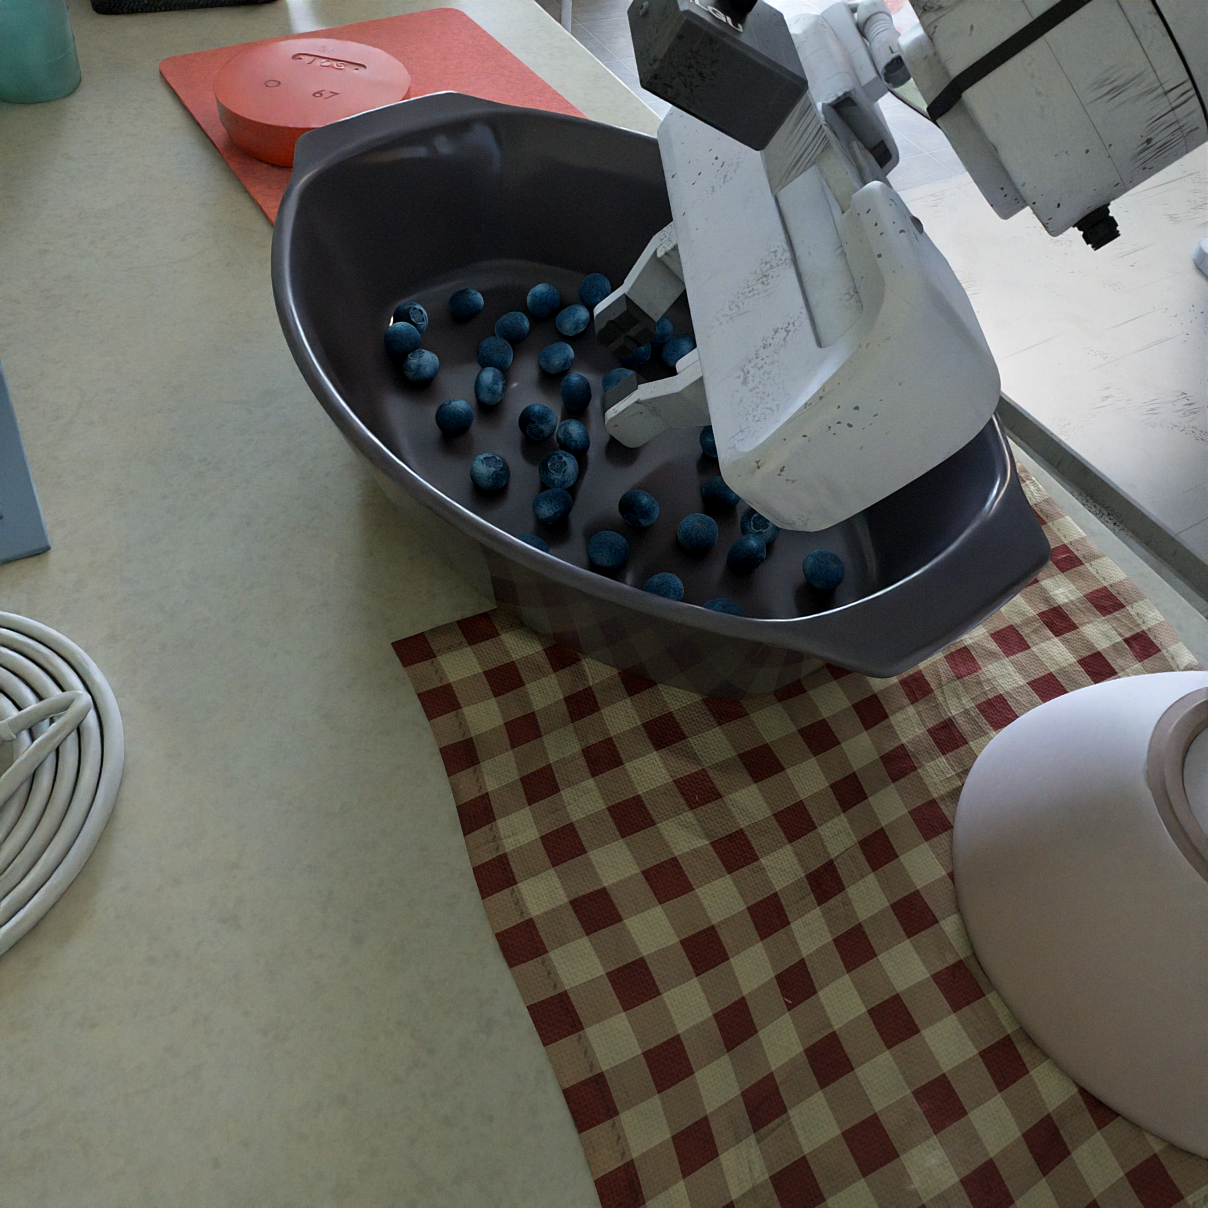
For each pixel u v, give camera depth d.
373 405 0.448
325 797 0.349
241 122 0.574
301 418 0.465
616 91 0.679
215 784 0.350
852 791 0.361
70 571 0.403
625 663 0.367
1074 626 0.415
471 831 0.343
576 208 0.496
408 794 0.352
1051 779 0.322
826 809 0.356
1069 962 0.299
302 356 0.367
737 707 0.380
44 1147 0.279
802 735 0.375
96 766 0.346
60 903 0.321
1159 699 0.321
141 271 0.526
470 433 0.448
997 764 0.349
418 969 0.315
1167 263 0.635
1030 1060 0.308
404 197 0.476
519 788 0.355
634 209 0.487
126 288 0.517
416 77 0.666
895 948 0.327
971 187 0.679
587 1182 0.282
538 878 0.335
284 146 0.575
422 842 0.341
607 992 0.313
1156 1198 0.287
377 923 0.323
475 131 0.479
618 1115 0.292
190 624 0.390
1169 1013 0.283
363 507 0.433
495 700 0.376
